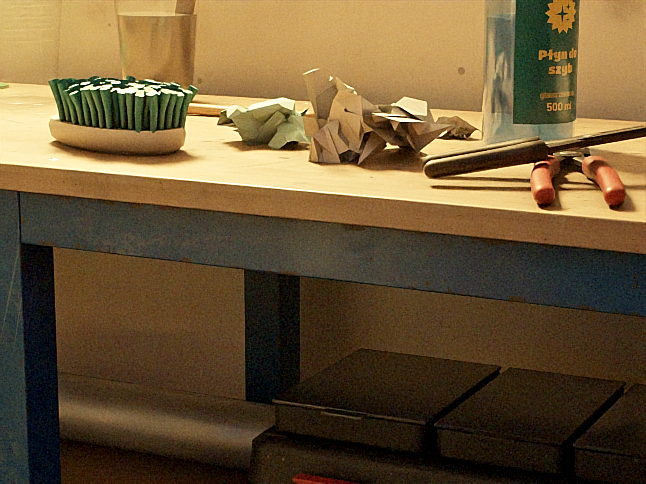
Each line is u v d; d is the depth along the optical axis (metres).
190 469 1.464
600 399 1.149
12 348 1.177
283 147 1.208
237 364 1.654
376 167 1.115
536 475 1.078
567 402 1.142
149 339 1.702
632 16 1.394
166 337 1.691
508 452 1.076
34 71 1.710
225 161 1.142
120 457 1.496
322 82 1.549
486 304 1.509
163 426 1.464
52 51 1.694
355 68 1.529
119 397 1.494
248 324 1.531
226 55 1.594
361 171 1.098
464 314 1.522
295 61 1.558
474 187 1.035
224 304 1.649
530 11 1.154
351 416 1.113
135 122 1.157
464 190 1.024
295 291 1.535
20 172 1.131
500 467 1.082
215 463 1.457
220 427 1.439
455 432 1.091
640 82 1.401
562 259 0.961
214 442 1.441
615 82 1.411
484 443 1.083
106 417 1.491
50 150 1.195
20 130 1.304
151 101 1.148
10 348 1.178
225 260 1.075
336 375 1.209
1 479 1.205
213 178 1.070
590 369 1.471
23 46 1.711
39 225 1.144
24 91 1.585
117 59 1.657
